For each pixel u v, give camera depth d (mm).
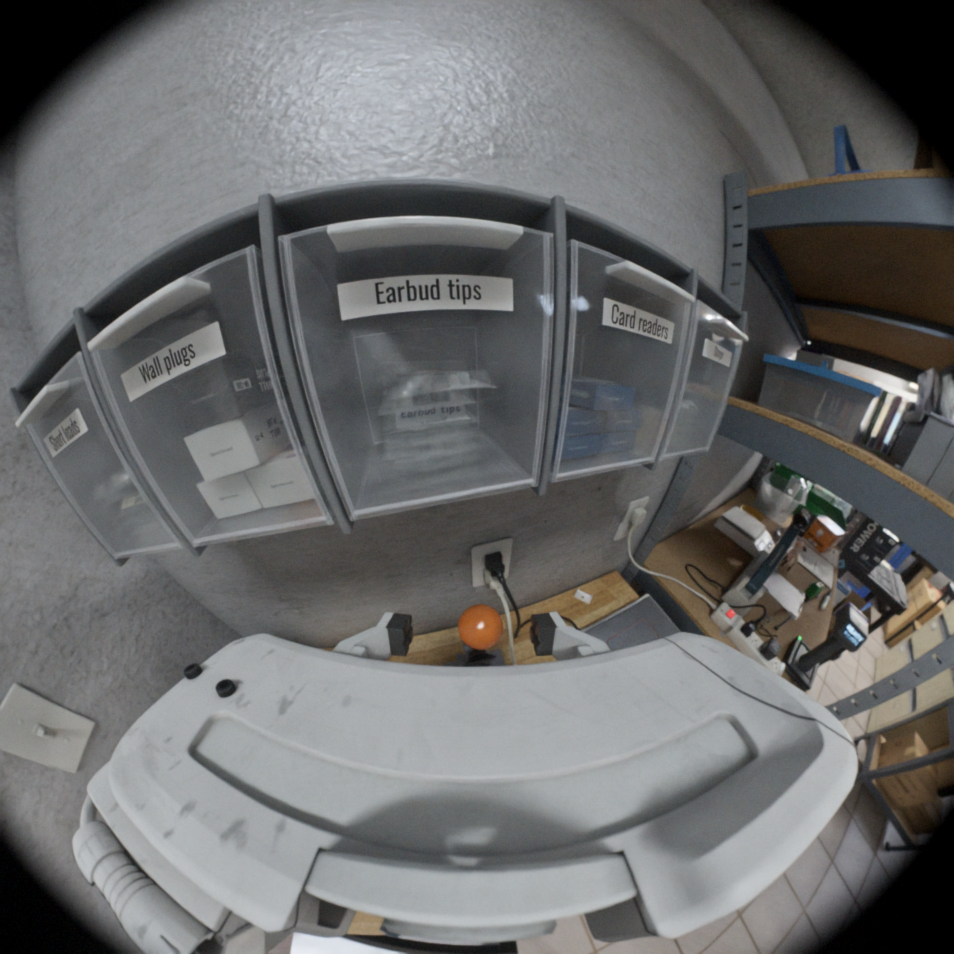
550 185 116
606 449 159
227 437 84
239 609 303
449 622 476
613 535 467
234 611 303
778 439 189
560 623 98
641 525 492
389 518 283
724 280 183
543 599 539
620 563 577
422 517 295
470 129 73
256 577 275
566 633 89
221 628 299
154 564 192
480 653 247
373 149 74
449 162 94
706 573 457
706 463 457
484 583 410
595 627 389
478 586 419
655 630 352
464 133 76
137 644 118
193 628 233
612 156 89
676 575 478
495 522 335
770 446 205
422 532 309
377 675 57
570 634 87
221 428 80
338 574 313
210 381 67
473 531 333
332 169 77
